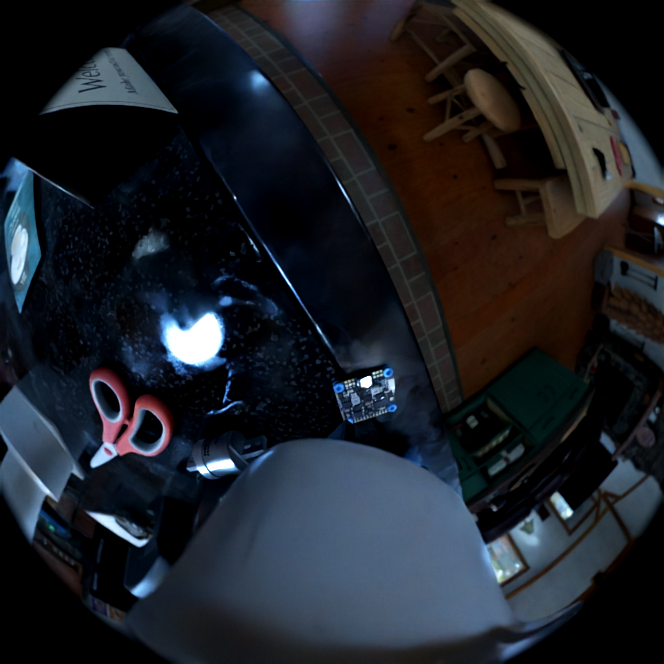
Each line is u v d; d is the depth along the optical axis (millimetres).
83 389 103
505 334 1395
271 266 107
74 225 62
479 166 886
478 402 1490
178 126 61
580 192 323
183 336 106
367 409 143
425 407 159
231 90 58
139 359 106
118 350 100
